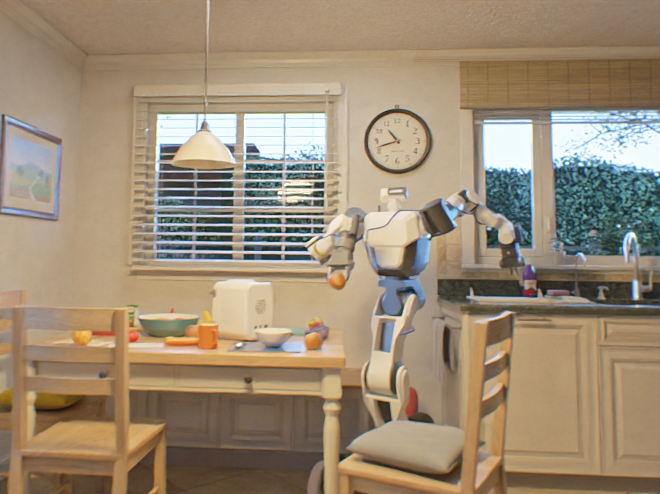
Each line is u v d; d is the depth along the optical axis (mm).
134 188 3716
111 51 3713
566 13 3053
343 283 2371
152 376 2260
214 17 3161
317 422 3093
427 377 3496
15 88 3032
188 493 2765
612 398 2816
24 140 3106
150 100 3761
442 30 3303
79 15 3157
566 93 3494
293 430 3100
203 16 3149
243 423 3123
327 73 3699
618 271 3444
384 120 3628
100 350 1976
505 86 3527
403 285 2649
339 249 2442
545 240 3568
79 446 2044
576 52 3547
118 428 1967
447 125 3612
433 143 3610
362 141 3646
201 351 2266
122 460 1963
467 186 3553
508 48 3558
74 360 1974
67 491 2377
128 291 3684
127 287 3687
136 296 3678
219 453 3113
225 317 2575
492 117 3588
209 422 3136
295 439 3092
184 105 3803
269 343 2319
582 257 3299
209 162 2842
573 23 3182
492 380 2866
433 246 3558
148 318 2791
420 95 3641
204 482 2901
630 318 2842
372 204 3608
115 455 1967
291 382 2216
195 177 3773
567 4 2945
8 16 2963
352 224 2462
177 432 3157
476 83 3542
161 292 3667
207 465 3113
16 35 3038
